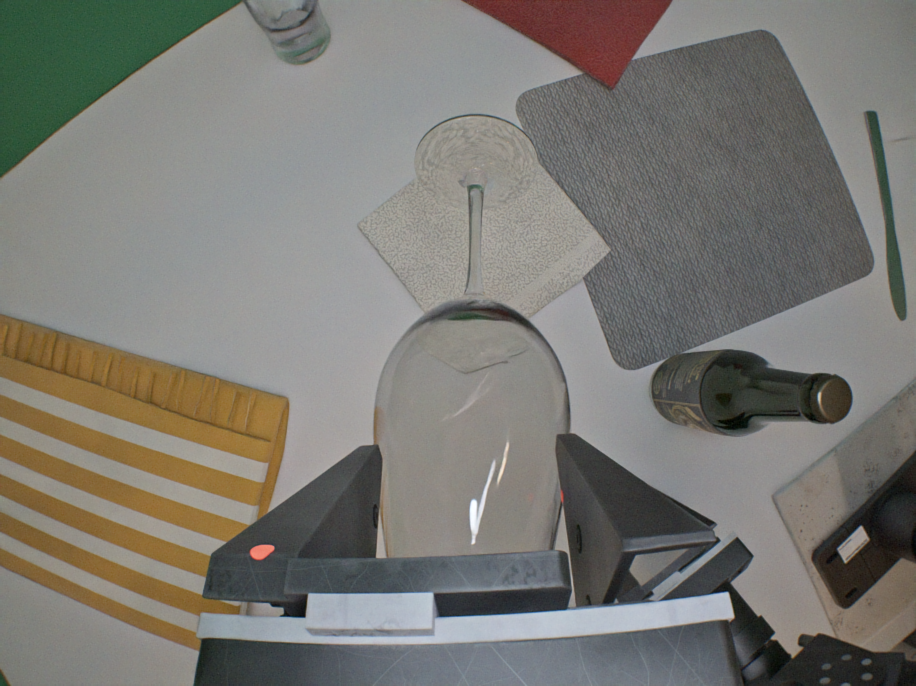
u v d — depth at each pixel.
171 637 0.455
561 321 0.495
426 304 0.481
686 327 0.488
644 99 0.499
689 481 0.485
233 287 0.507
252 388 0.488
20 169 0.523
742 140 0.494
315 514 0.133
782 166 0.491
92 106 0.523
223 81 0.518
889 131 0.492
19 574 0.467
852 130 0.494
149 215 0.514
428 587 0.098
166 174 0.515
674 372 0.426
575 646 0.092
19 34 0.389
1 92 0.429
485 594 0.098
